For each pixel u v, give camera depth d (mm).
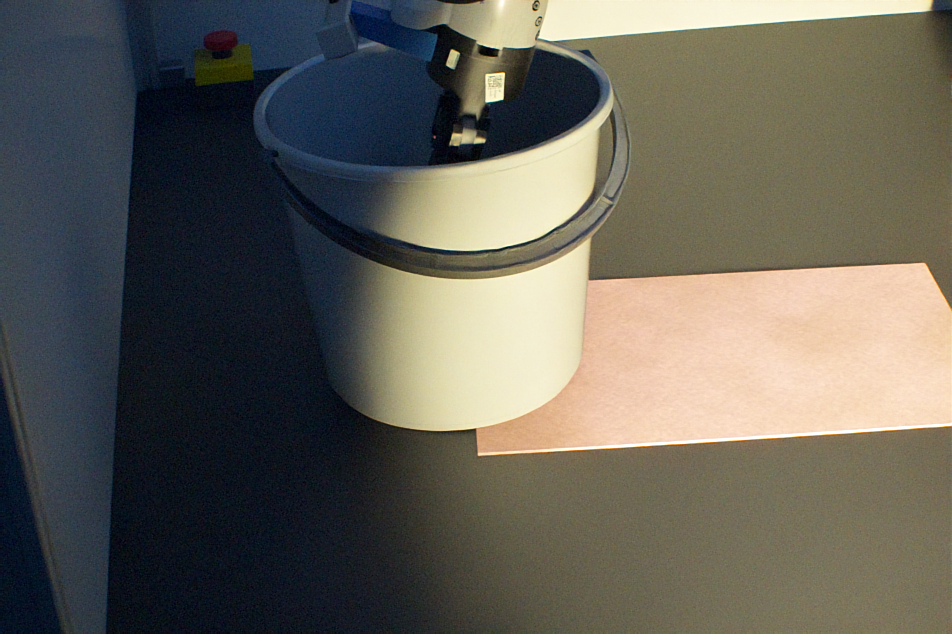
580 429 1287
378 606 1116
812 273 1487
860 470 1226
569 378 1329
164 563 1164
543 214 1203
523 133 1384
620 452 1261
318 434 1300
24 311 923
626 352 1382
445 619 1101
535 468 1248
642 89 1881
